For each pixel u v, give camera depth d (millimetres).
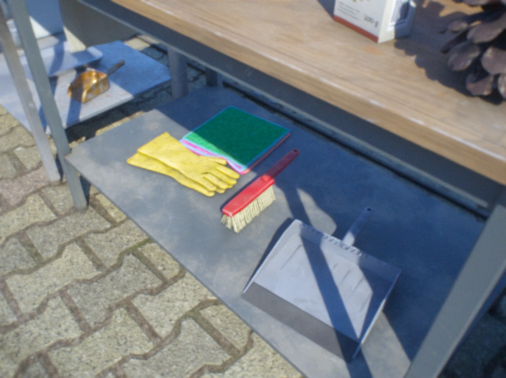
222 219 1078
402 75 425
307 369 815
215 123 1380
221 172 1203
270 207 1123
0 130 1767
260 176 1210
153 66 1719
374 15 466
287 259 997
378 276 961
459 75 423
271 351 1077
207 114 1435
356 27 494
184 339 1102
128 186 1186
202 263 996
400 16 466
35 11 1833
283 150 1293
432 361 534
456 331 483
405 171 1560
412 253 1010
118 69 1705
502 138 350
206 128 1360
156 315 1152
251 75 536
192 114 1436
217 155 1265
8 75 1679
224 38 495
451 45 414
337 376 805
